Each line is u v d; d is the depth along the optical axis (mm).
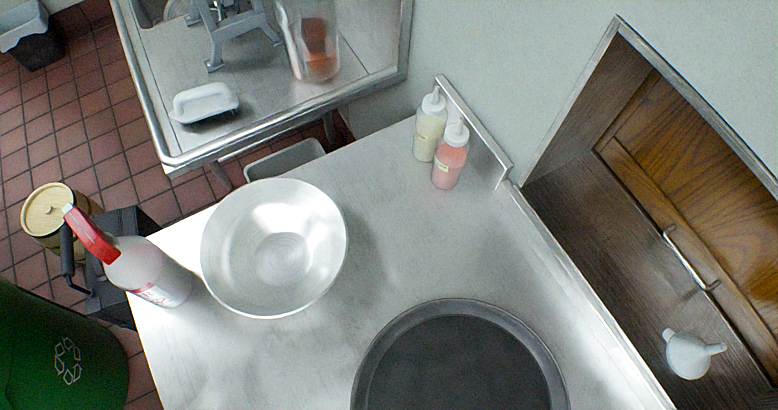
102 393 1344
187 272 762
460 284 782
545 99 628
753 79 345
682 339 656
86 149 1970
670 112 642
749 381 644
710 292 708
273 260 796
